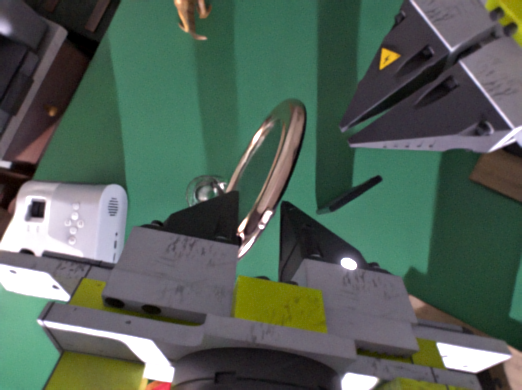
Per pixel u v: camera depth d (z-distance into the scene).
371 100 0.174
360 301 0.109
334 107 0.481
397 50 0.163
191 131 0.522
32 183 0.487
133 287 0.096
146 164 0.533
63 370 0.097
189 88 0.528
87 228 0.451
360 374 0.090
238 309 0.086
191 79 0.528
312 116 0.486
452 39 0.145
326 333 0.086
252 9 0.516
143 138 0.538
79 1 0.983
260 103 0.503
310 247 0.137
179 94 0.531
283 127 0.181
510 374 0.406
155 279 0.099
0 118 0.768
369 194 0.463
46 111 0.899
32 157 0.935
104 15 0.963
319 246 0.134
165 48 0.542
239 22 0.519
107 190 0.468
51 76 0.857
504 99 0.133
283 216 0.172
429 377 0.093
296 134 0.159
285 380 0.077
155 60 0.544
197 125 0.521
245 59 0.513
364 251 0.459
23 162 0.915
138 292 0.095
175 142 0.526
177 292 0.097
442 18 0.148
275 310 0.088
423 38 0.154
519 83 0.131
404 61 0.160
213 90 0.520
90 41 1.014
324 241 0.140
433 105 0.152
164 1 0.548
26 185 0.484
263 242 0.487
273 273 0.481
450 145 0.160
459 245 0.435
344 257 0.129
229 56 0.518
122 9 0.563
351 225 0.464
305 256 0.123
